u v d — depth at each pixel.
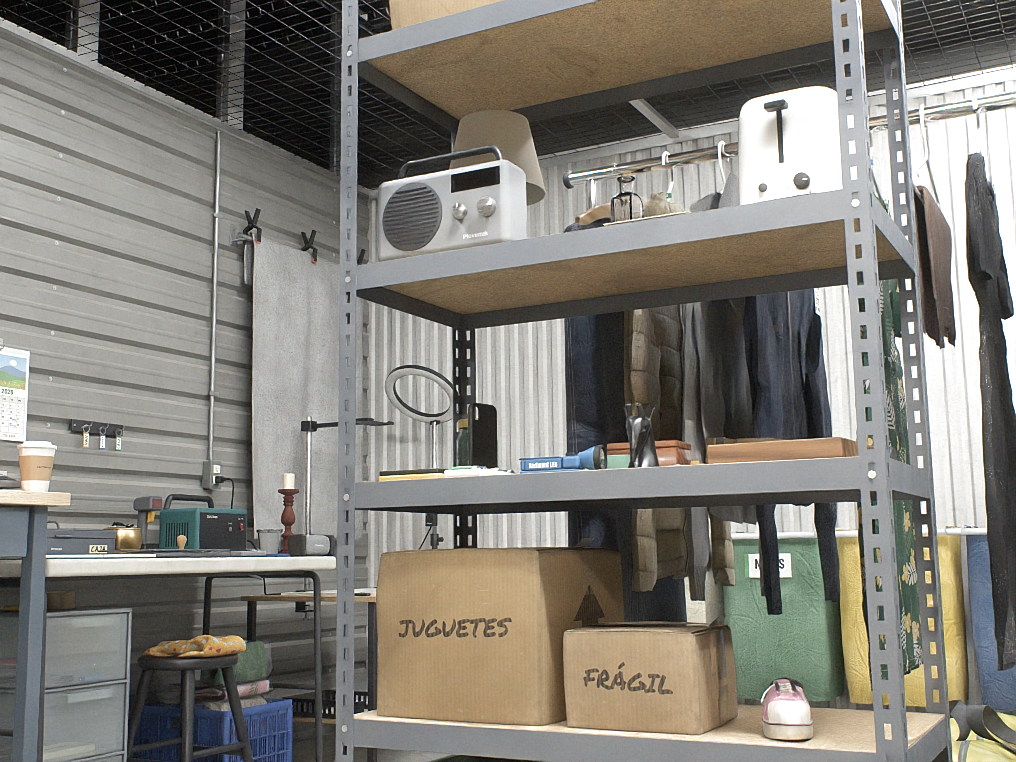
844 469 1.593
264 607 4.612
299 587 4.803
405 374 4.805
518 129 2.228
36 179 3.792
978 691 3.993
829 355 4.375
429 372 4.792
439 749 1.835
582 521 2.284
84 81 4.032
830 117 1.742
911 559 2.396
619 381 2.517
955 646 3.688
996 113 4.208
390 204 2.058
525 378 4.979
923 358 1.949
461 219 1.985
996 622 1.969
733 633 4.002
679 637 1.718
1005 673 3.592
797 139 1.743
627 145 4.886
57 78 3.904
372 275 2.015
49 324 3.794
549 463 1.844
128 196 4.142
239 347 4.599
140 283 4.159
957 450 4.117
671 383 2.454
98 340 3.990
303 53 5.960
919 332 1.939
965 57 4.385
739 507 2.381
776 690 1.674
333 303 5.049
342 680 1.935
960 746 2.332
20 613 2.770
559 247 1.848
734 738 1.654
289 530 3.967
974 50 4.373
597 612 1.977
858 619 3.814
